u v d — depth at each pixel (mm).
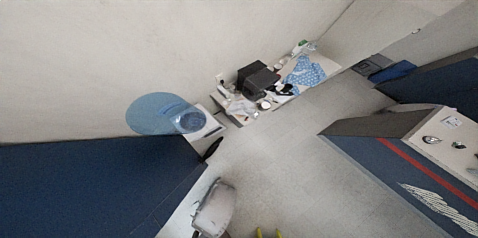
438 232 1343
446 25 1335
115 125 669
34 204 337
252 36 624
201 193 1485
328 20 977
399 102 1857
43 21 231
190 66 571
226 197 1147
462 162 754
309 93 1972
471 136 811
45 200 357
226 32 504
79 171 473
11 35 226
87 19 260
